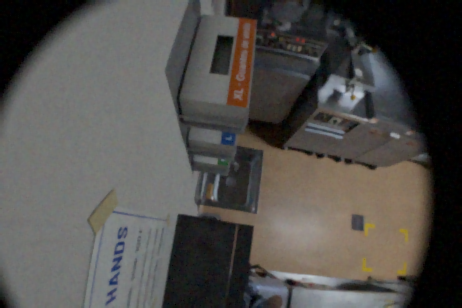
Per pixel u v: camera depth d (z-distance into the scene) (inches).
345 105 49.06
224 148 18.10
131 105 6.41
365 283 59.44
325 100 49.28
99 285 5.95
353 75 42.93
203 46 12.40
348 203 77.89
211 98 11.56
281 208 77.81
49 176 3.47
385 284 50.07
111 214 6.27
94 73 4.14
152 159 9.71
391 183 79.38
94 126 4.65
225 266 19.35
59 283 4.07
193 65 12.07
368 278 71.67
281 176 80.22
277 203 78.20
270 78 53.56
